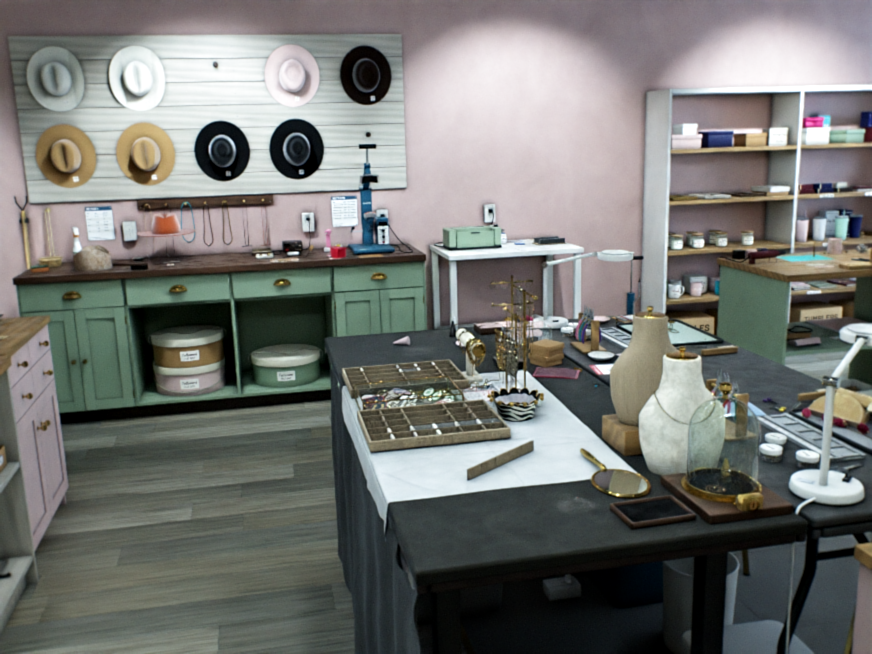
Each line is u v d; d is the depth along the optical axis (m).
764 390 2.390
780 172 6.114
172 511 3.830
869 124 6.116
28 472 3.335
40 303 4.847
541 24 5.702
